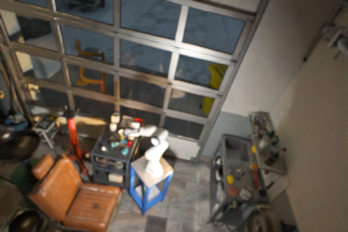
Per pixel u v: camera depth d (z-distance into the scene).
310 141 1.966
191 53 2.411
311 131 1.984
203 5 2.065
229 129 3.218
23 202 2.619
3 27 2.467
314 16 2.064
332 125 1.751
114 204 2.482
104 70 2.700
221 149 3.226
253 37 2.262
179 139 3.426
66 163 2.223
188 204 3.157
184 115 3.063
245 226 2.851
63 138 3.581
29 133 2.230
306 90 2.203
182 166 3.662
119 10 2.186
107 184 2.958
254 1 2.034
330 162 1.686
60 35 2.449
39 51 2.621
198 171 3.653
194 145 3.483
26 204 2.609
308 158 1.941
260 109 2.896
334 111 1.764
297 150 2.124
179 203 3.139
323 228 1.618
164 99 2.907
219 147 3.373
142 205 2.854
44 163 1.935
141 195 2.856
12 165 3.050
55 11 2.268
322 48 2.107
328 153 1.726
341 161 1.589
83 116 3.326
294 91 2.421
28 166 2.289
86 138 3.683
